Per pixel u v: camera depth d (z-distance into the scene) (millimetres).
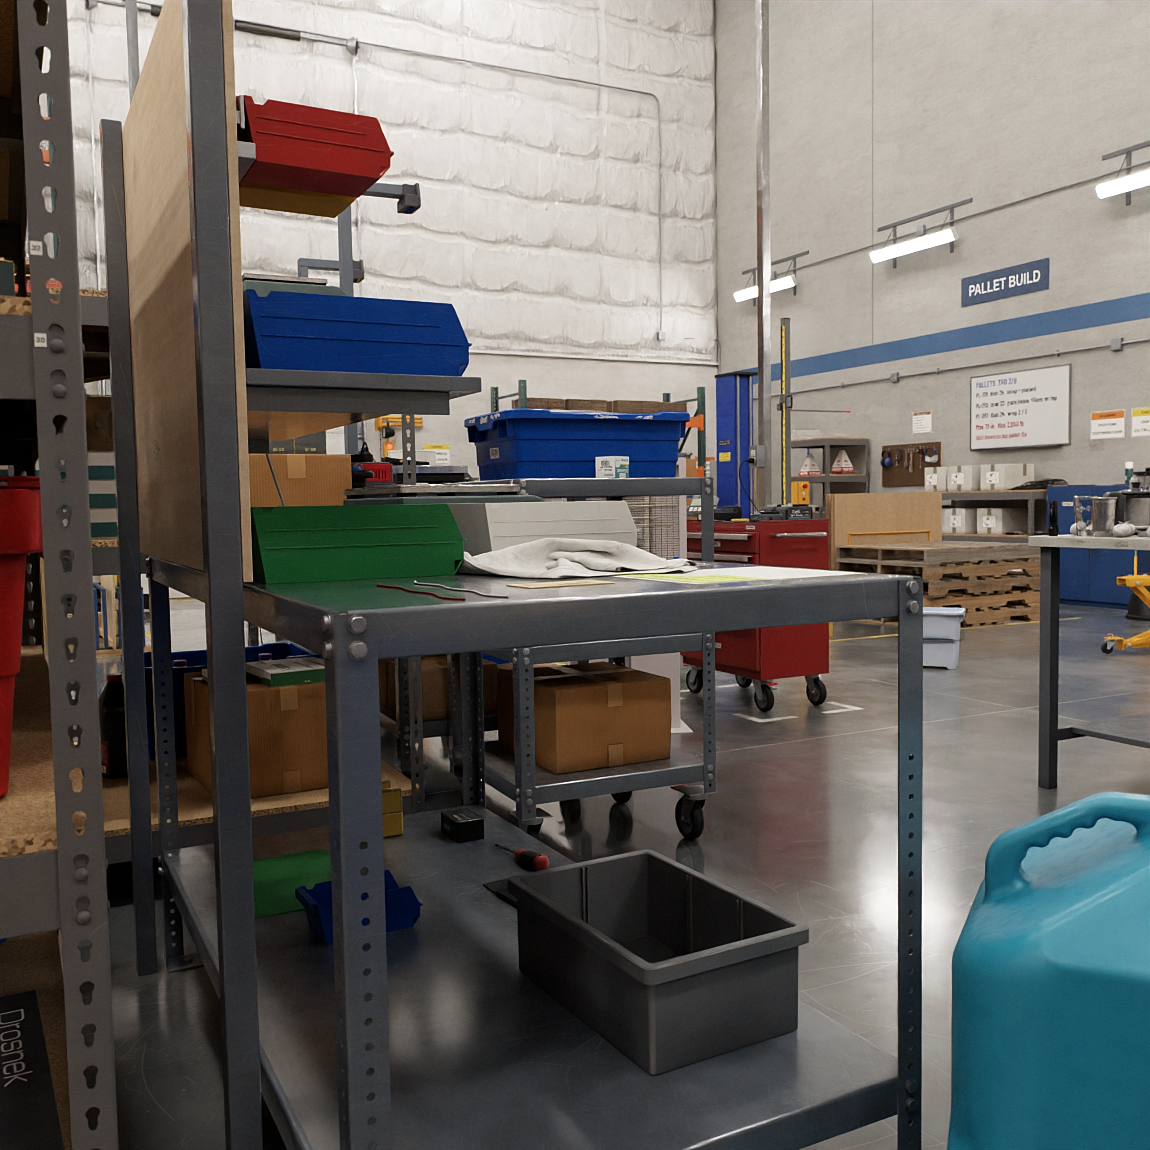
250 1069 1389
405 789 3130
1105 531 3570
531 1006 1662
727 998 1505
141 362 2173
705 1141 1306
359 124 1425
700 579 1398
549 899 1682
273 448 2995
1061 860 1338
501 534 1840
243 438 1347
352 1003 1092
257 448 2465
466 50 13536
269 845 2474
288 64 12558
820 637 5329
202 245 1314
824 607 1345
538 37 13951
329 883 2007
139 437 2260
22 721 1472
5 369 928
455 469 4332
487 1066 1488
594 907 1855
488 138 13730
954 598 8428
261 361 1395
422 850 2420
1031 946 1140
